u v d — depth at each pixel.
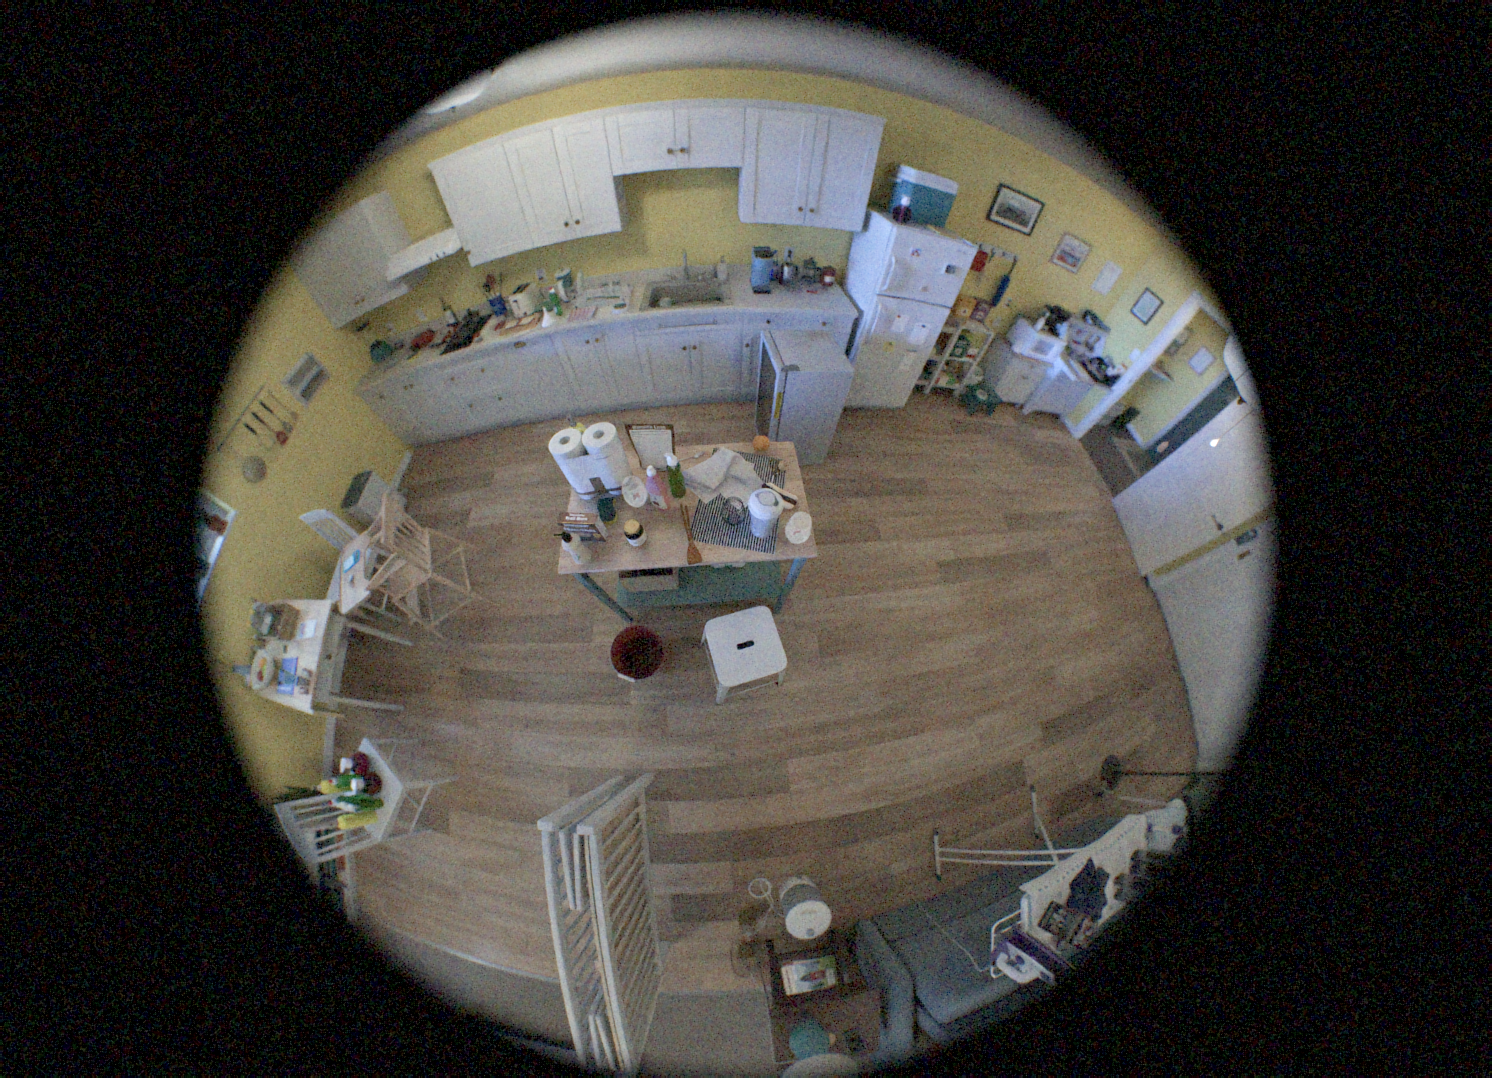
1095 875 0.584
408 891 1.053
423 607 1.919
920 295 1.750
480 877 1.206
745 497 1.283
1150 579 2.090
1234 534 1.211
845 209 1.521
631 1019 0.543
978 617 1.982
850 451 2.563
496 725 1.632
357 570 1.241
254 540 1.019
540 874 1.273
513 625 1.908
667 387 2.518
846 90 0.970
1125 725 1.562
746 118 1.033
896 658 1.875
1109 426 3.119
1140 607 1.985
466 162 0.927
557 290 2.063
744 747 1.662
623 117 0.960
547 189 1.234
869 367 2.320
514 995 0.853
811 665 1.861
